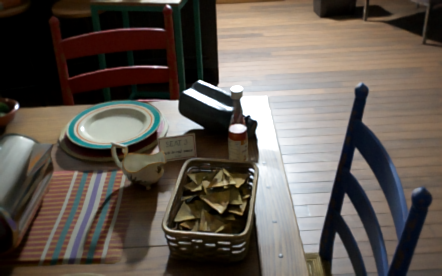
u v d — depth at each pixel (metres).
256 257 0.941
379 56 3.717
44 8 3.186
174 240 0.913
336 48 3.884
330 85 3.334
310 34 4.168
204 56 3.271
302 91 3.275
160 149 1.223
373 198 2.312
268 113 1.414
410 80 3.351
